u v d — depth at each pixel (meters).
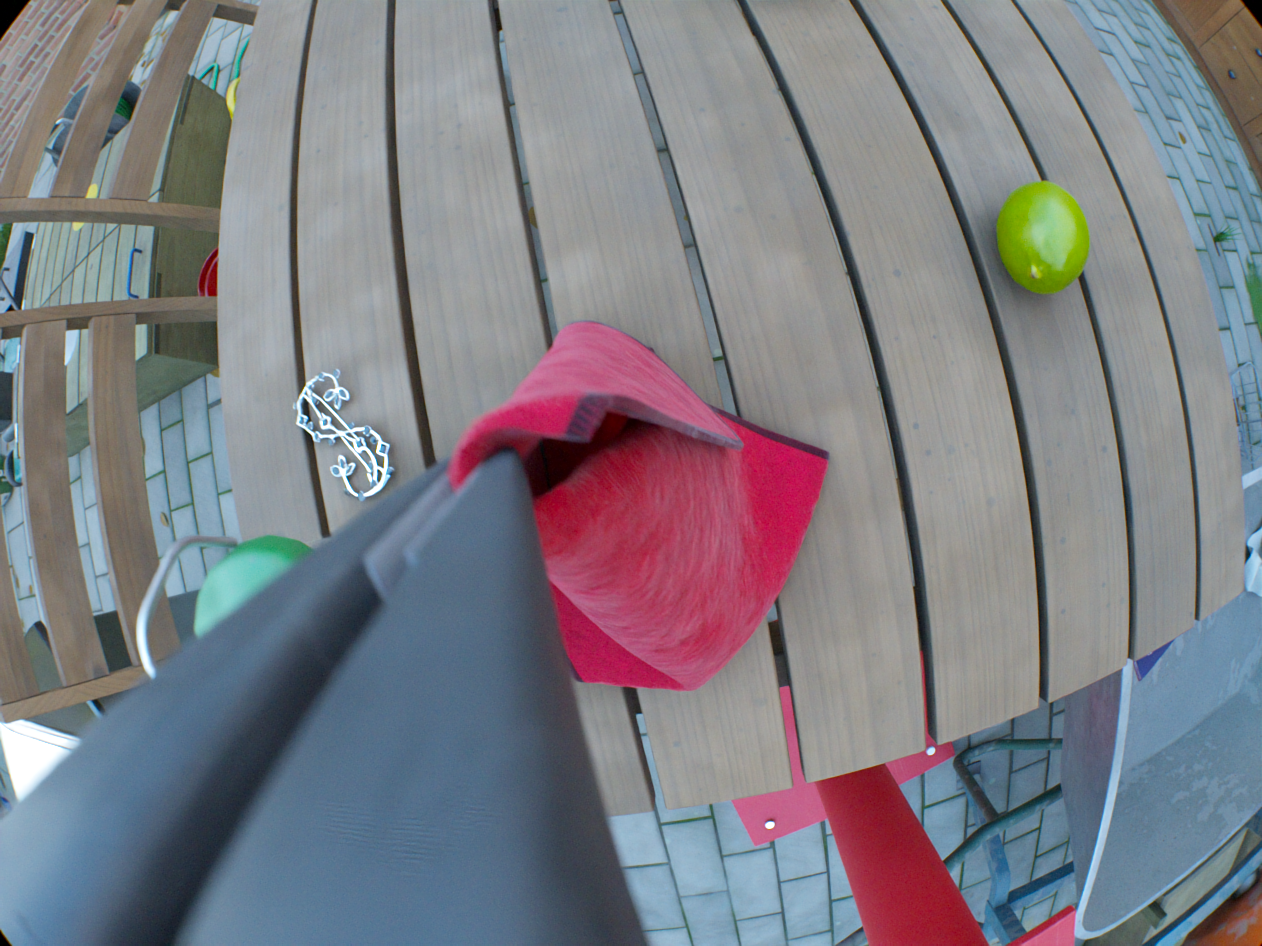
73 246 0.922
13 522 1.320
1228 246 0.842
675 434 0.183
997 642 0.286
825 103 0.286
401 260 0.326
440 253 0.313
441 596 0.050
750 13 0.292
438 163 0.311
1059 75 0.262
